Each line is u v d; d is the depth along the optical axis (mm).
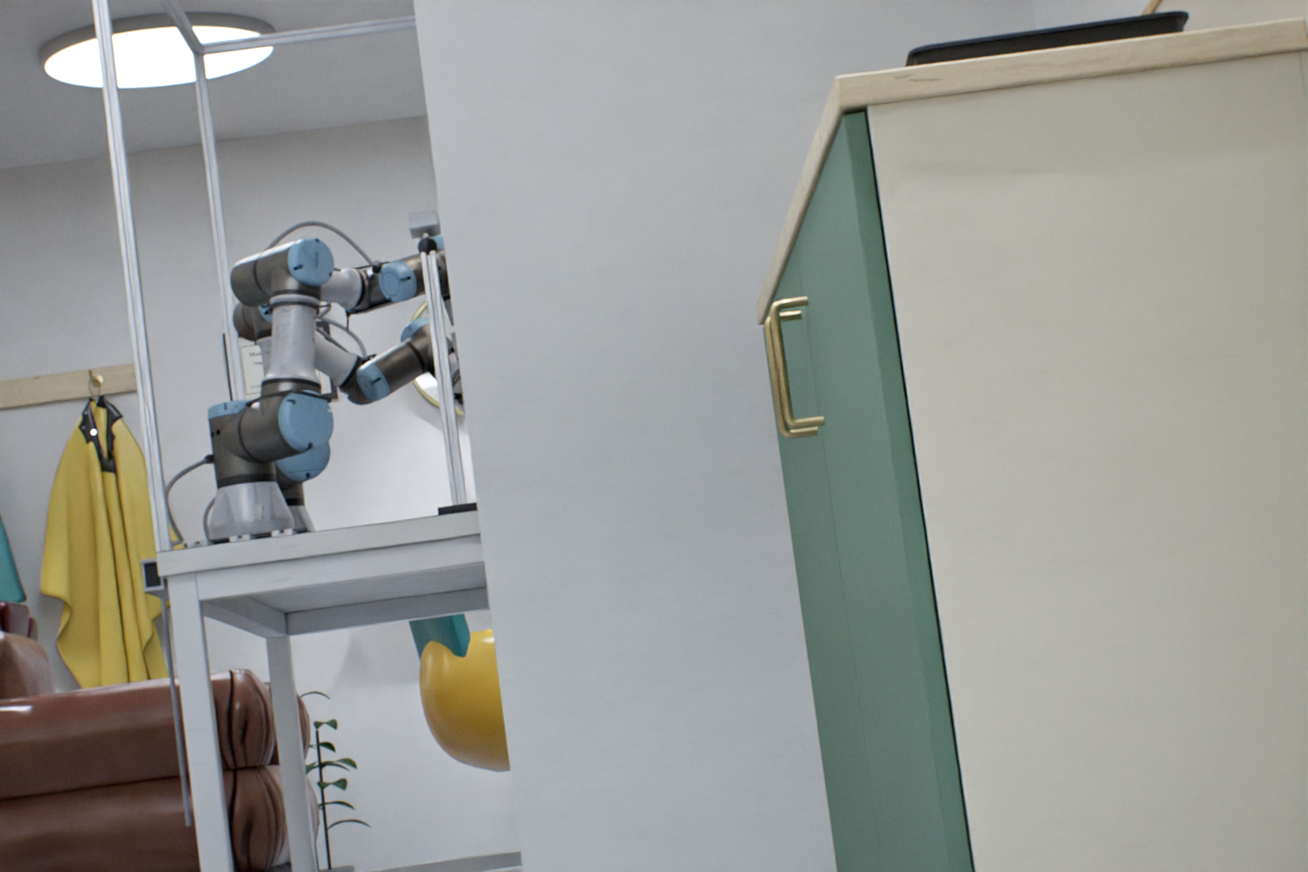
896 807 2793
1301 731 2442
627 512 3755
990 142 2490
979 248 2480
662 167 3803
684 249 3792
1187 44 2494
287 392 4455
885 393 2467
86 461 8772
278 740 5233
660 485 3759
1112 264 2481
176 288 8916
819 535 3247
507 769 7029
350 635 8816
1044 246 2481
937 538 2453
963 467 2460
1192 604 2452
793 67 3821
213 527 4537
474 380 3769
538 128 3805
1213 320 2478
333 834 8752
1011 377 2469
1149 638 2448
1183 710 2442
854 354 2648
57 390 8856
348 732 8785
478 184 3796
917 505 2458
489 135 3803
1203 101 2497
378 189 8961
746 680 3735
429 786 8773
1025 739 2437
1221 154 2493
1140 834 2431
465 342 3774
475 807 8769
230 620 4667
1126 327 2475
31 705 5911
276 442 4466
